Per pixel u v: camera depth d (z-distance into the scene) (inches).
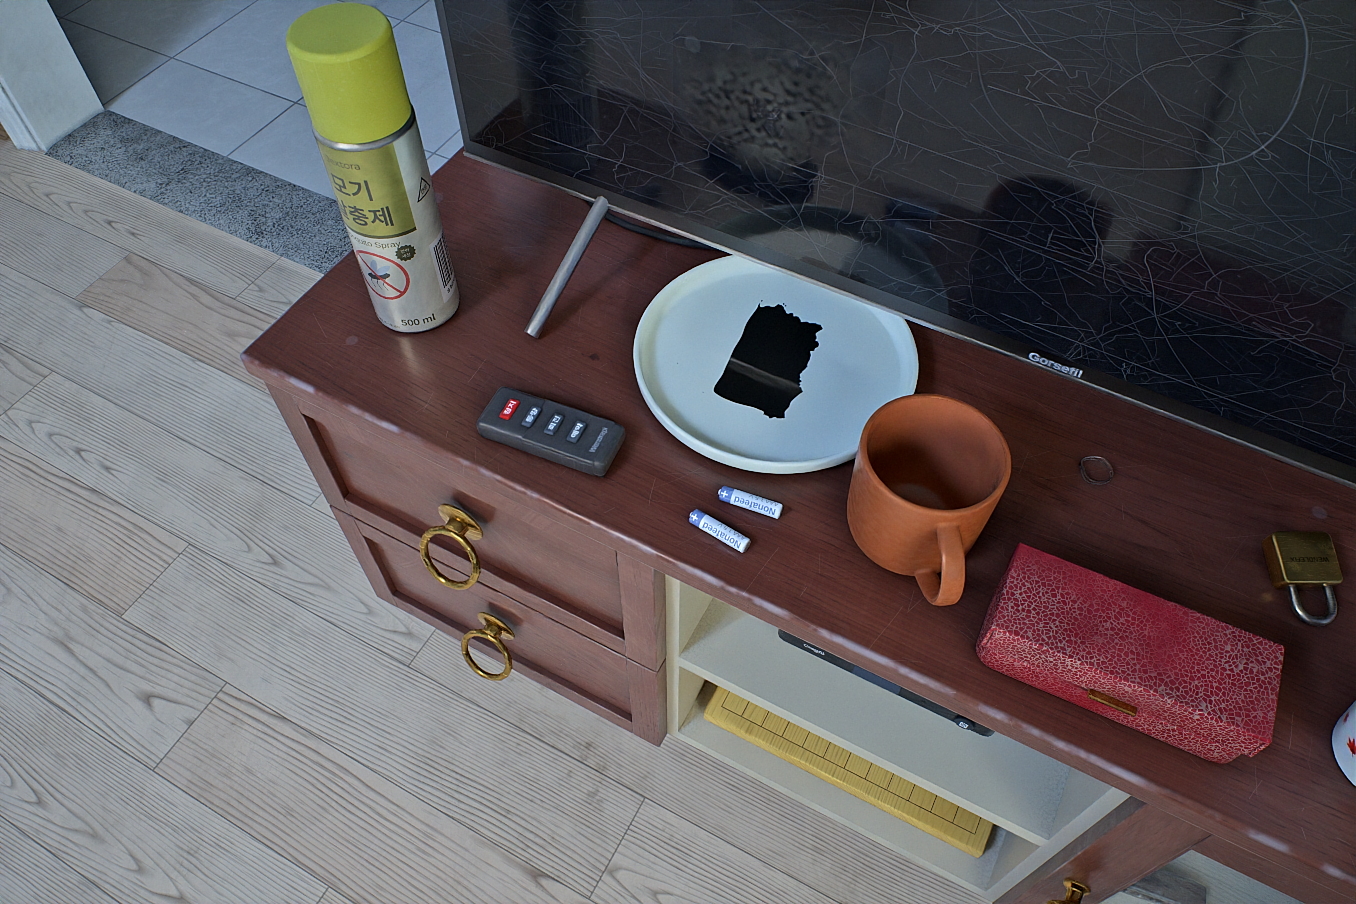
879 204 24.32
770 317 29.68
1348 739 21.48
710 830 38.57
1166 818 22.84
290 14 72.93
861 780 35.88
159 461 48.68
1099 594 22.33
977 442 23.85
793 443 26.90
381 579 39.44
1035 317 24.54
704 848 38.17
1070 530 25.69
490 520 30.17
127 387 51.47
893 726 30.74
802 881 37.48
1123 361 24.20
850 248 25.83
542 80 26.71
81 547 45.72
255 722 40.89
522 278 30.94
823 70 22.29
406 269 27.36
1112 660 21.37
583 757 40.23
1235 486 26.58
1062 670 21.84
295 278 56.38
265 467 48.55
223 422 50.17
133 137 63.72
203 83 67.65
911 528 22.43
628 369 28.77
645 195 28.08
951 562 21.73
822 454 26.70
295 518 46.83
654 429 27.49
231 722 40.87
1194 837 22.86
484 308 30.16
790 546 25.31
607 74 25.45
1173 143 19.60
